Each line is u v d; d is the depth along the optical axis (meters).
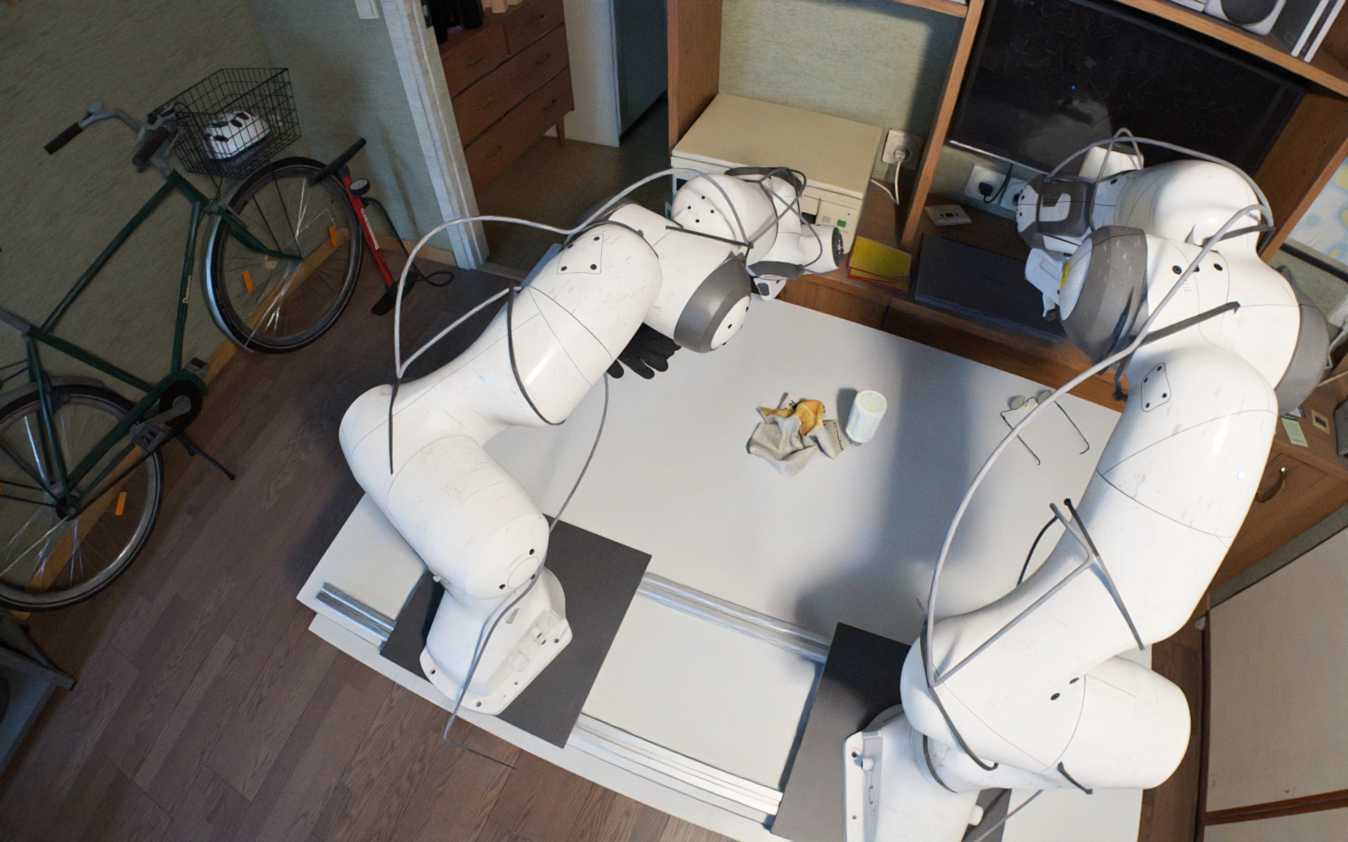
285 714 1.415
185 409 1.618
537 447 1.028
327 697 1.447
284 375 2.078
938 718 0.414
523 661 0.736
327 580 0.892
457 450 0.524
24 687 1.305
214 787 1.291
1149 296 0.355
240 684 1.452
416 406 0.530
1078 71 0.936
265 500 1.782
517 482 0.537
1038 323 1.114
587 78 2.606
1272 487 1.083
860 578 0.890
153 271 1.709
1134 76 0.887
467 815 1.299
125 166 1.482
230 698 1.428
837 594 0.877
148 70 1.422
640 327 1.156
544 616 0.761
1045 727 0.384
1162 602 0.331
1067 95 0.981
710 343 0.640
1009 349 1.174
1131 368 0.378
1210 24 0.659
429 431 0.529
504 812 1.306
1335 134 0.677
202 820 1.240
